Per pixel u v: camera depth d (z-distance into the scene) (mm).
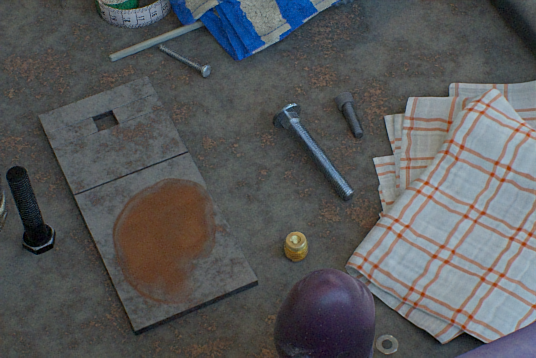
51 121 785
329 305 593
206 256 714
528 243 691
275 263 716
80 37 839
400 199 721
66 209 747
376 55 817
